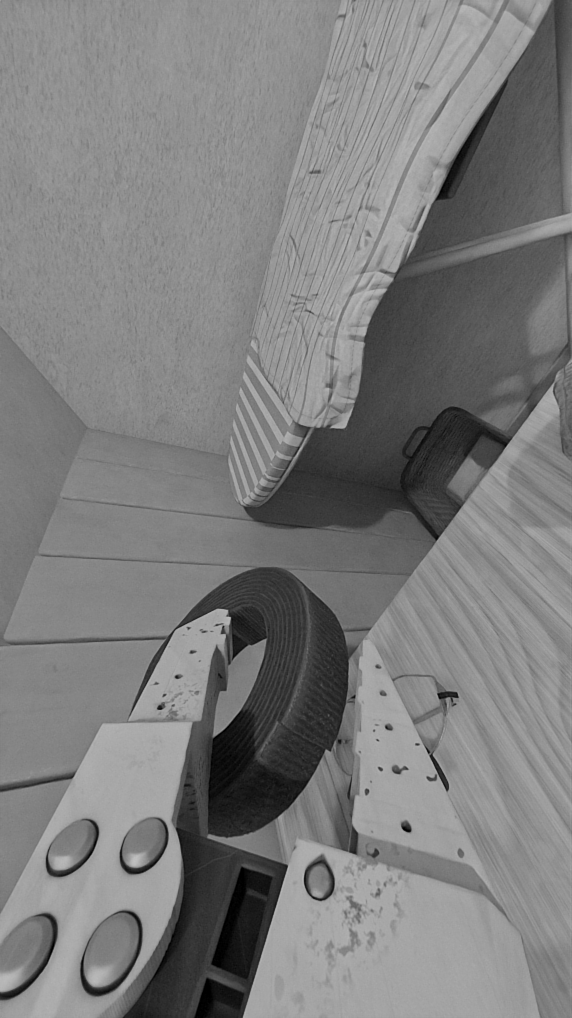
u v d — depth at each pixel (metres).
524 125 0.618
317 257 0.416
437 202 0.649
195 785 0.068
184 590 0.458
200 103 0.488
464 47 0.246
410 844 0.057
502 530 0.204
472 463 0.922
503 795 0.184
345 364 0.359
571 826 0.157
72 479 0.553
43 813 0.248
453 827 0.060
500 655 0.195
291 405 0.424
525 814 0.173
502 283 0.783
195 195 0.544
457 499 0.958
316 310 0.399
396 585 0.650
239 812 0.089
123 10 0.423
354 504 0.872
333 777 0.311
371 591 0.607
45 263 0.538
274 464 0.464
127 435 0.733
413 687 0.246
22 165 0.472
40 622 0.356
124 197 0.521
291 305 0.473
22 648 0.330
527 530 0.191
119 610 0.400
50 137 0.465
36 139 0.463
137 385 0.681
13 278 0.537
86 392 0.662
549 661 0.173
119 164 0.500
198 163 0.523
